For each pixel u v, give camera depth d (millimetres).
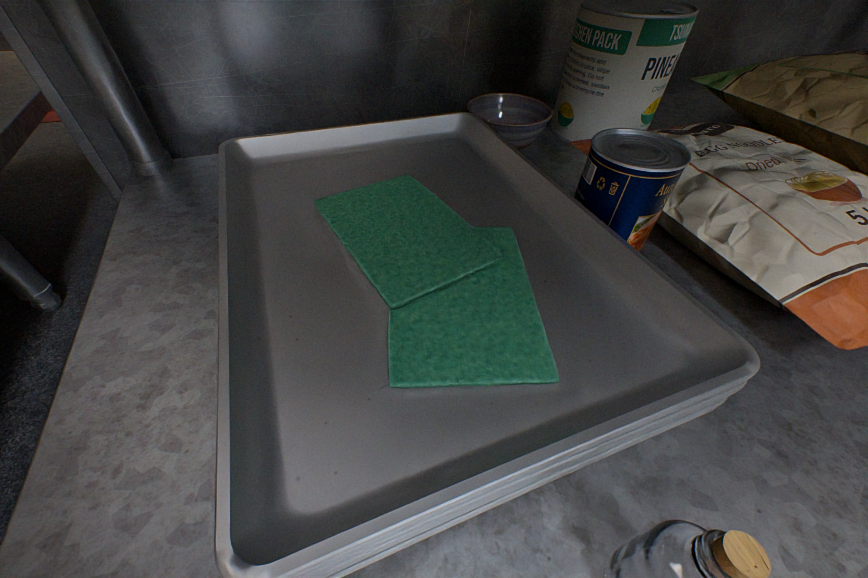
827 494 257
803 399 306
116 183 603
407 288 305
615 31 514
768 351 339
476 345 273
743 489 257
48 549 224
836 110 543
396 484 211
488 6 627
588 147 525
